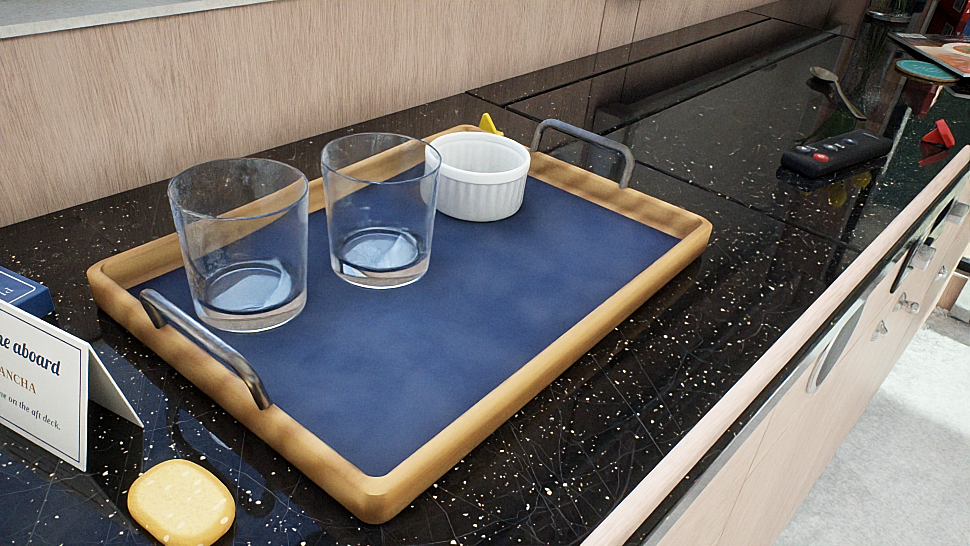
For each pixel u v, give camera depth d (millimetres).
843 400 1135
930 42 1310
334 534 370
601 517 394
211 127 680
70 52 562
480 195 615
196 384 439
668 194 728
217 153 697
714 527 681
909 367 1958
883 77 1141
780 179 783
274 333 484
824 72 1111
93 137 603
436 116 843
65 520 363
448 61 881
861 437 1716
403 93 848
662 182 750
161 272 528
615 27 1128
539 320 522
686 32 1261
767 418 637
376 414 431
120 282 508
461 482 405
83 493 377
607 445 438
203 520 359
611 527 367
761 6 1487
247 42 670
